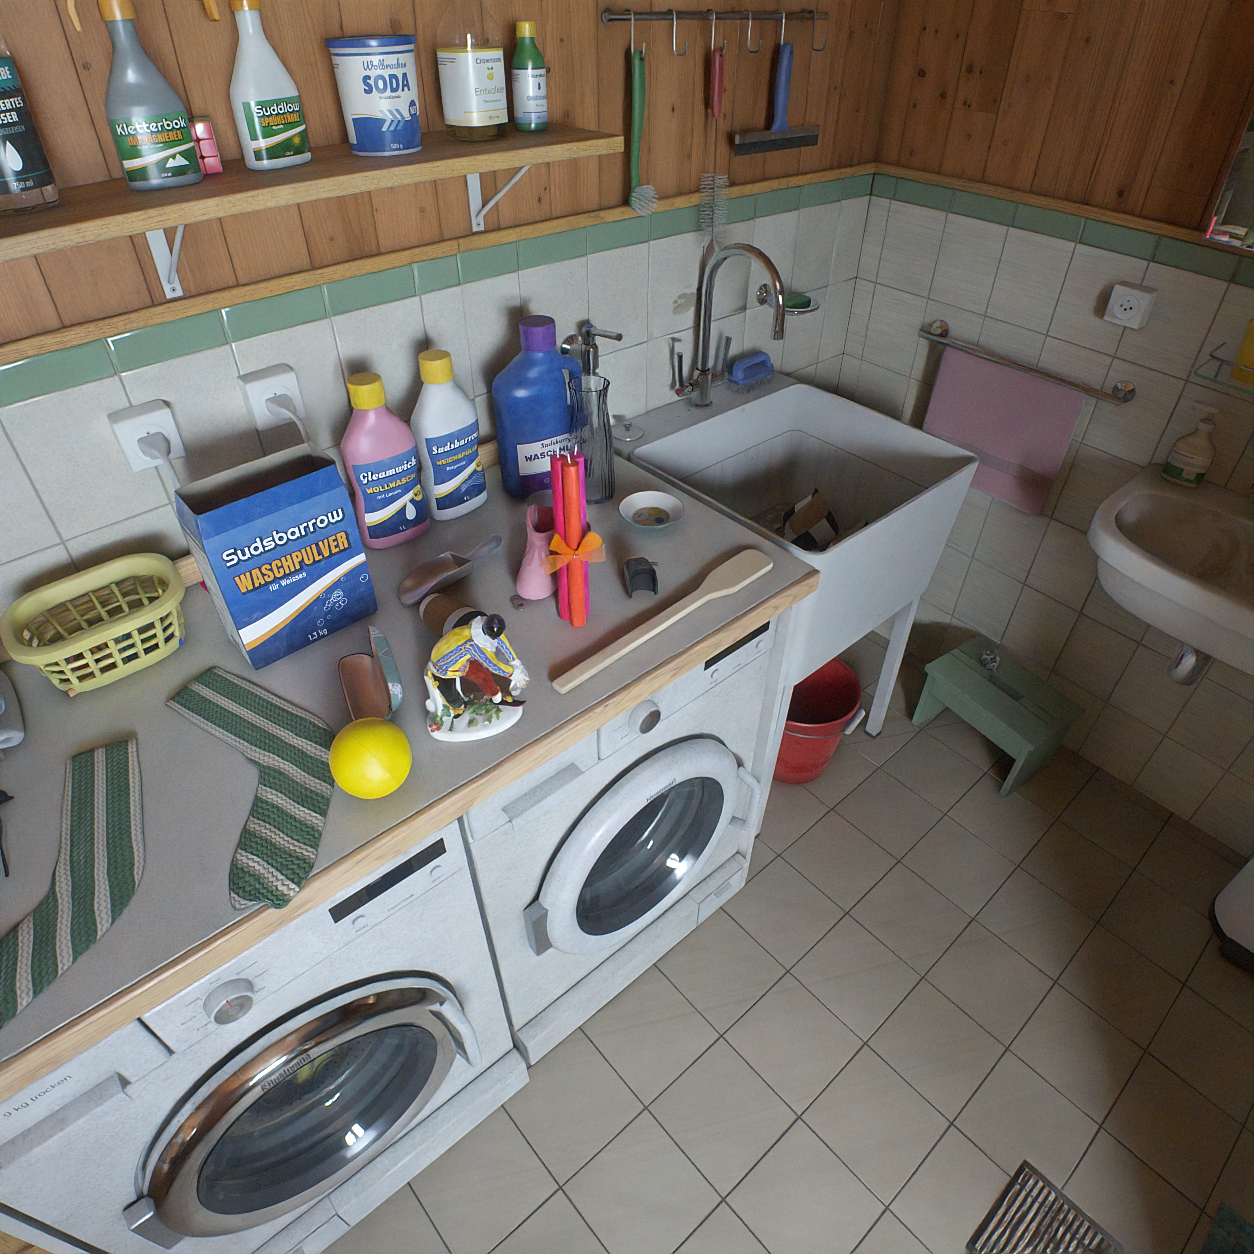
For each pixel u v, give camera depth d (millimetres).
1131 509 1514
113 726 941
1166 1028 1518
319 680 1007
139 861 794
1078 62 1407
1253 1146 1343
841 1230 1270
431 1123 1299
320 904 846
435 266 1221
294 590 999
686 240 1539
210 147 875
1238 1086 1426
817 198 1729
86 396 985
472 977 1162
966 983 1602
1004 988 1592
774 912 1731
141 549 1133
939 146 1678
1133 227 1453
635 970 1570
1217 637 1305
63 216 744
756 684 1354
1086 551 1823
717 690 1267
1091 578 1842
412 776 889
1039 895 1758
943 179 1690
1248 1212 1262
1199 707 1765
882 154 1784
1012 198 1599
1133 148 1405
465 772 894
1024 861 1828
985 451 1836
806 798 1972
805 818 1925
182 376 1054
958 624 2204
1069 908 1731
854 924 1708
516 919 1204
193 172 837
